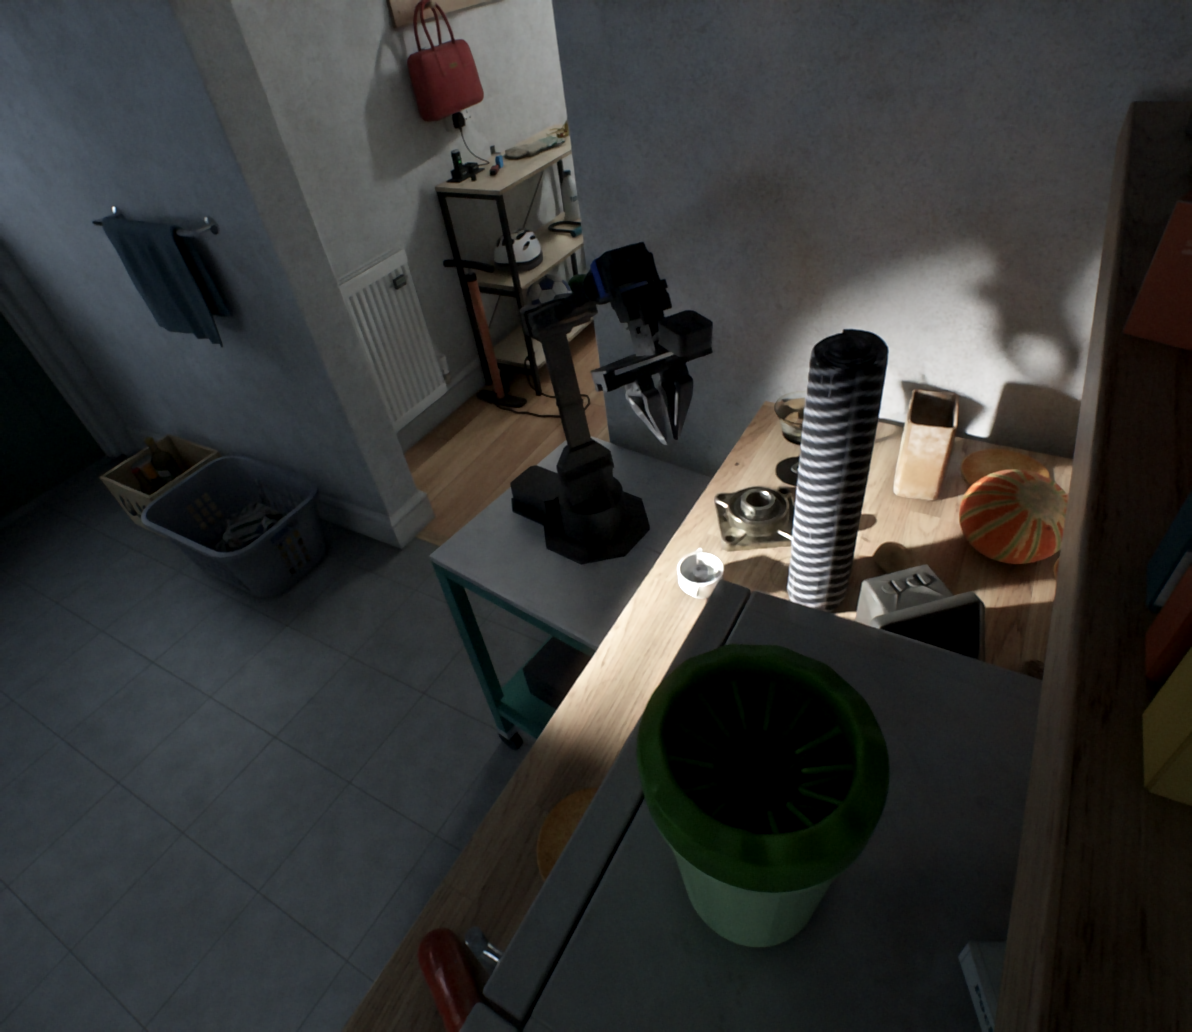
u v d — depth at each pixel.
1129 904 0.193
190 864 1.686
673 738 0.354
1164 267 0.374
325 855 1.663
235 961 1.511
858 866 0.408
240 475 2.574
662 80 1.036
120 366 2.740
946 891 0.393
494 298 3.172
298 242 1.821
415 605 2.242
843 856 0.272
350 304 2.379
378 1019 0.613
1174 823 0.207
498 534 1.369
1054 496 0.847
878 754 0.295
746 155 1.043
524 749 1.809
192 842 1.728
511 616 2.157
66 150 1.966
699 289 1.225
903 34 0.859
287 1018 1.419
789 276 1.127
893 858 0.409
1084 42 0.782
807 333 1.174
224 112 1.578
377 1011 0.618
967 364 1.072
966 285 1.002
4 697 2.160
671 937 0.393
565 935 0.402
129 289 2.298
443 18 2.522
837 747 0.341
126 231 1.911
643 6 0.986
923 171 0.940
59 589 2.515
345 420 2.126
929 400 1.007
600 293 0.833
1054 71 0.810
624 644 0.887
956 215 0.953
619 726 0.800
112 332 2.578
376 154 2.425
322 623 2.232
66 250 2.351
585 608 1.199
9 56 1.822
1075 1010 0.177
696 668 0.334
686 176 1.109
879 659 0.512
